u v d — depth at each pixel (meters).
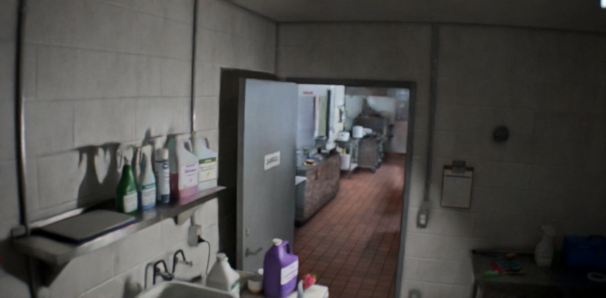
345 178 10.882
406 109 15.007
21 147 1.355
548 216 3.049
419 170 3.342
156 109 2.144
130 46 1.911
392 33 3.311
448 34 3.178
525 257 3.045
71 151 1.614
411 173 3.364
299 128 8.202
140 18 1.957
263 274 2.264
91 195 1.735
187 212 2.344
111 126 1.835
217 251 2.862
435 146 3.287
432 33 3.215
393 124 15.311
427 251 3.374
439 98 3.246
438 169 3.295
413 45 3.270
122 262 1.940
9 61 1.293
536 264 2.893
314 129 9.060
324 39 3.484
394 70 3.334
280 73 3.627
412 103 3.302
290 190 3.621
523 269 2.791
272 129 3.149
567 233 3.007
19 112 1.342
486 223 3.209
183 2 2.285
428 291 3.396
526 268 2.830
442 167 3.284
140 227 1.680
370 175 11.386
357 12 3.020
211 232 2.771
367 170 12.128
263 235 3.113
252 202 2.891
